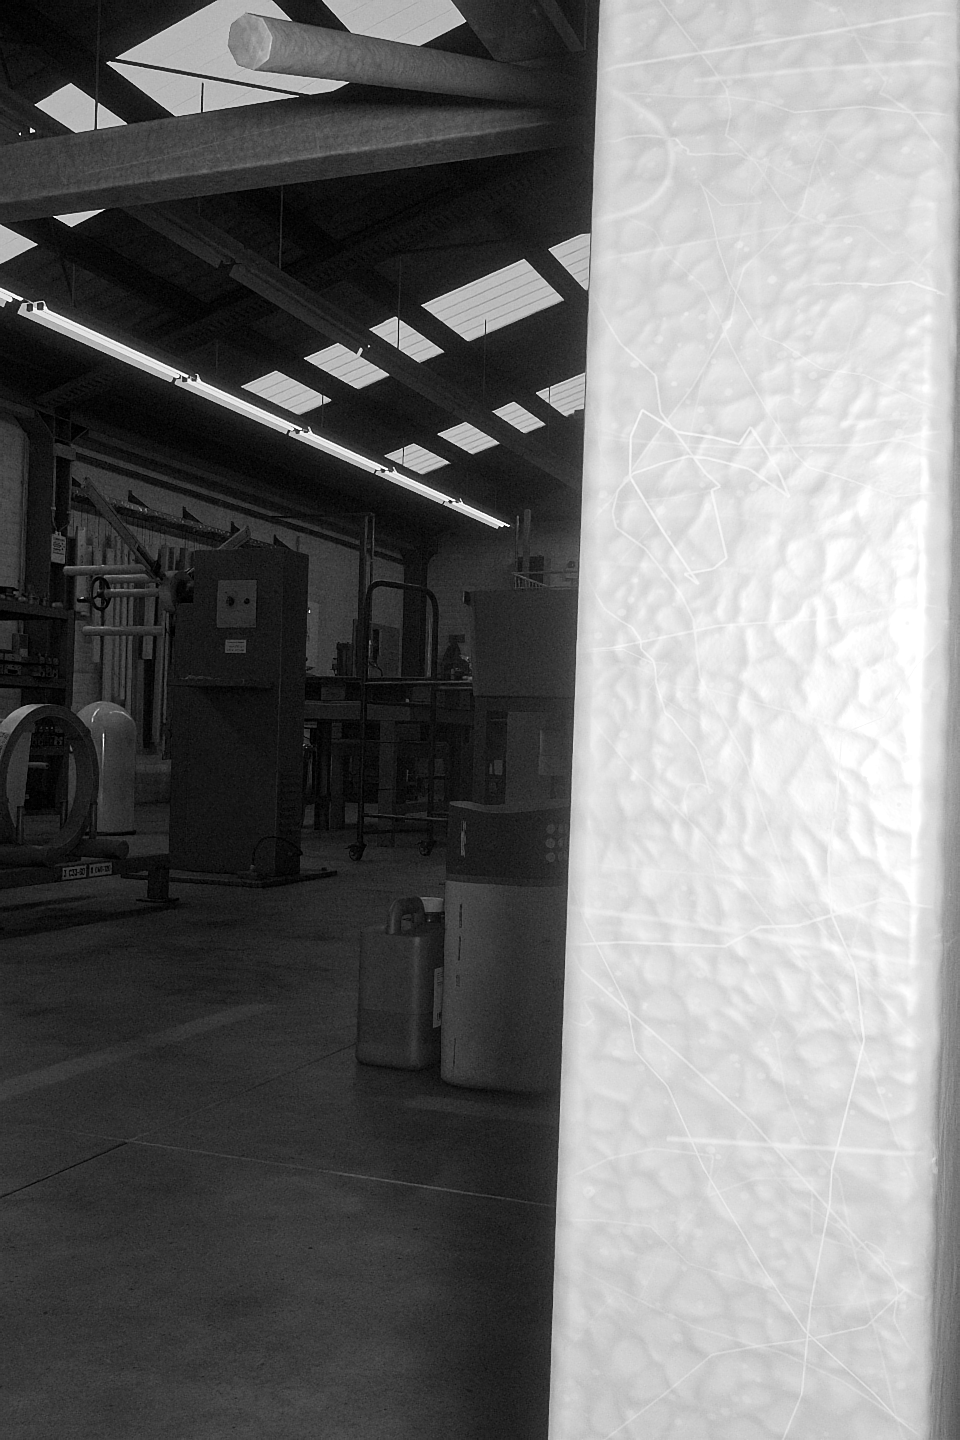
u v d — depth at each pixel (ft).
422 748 27.021
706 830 0.602
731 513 0.606
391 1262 4.654
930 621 0.575
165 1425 3.511
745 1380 0.583
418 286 32.543
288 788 17.182
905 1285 0.563
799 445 0.597
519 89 2.034
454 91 1.841
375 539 48.208
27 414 30.826
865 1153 0.571
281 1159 5.763
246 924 13.035
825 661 0.588
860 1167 0.571
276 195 26.698
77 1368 3.813
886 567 0.581
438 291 33.394
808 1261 0.577
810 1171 0.578
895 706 0.576
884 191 0.590
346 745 27.618
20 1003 8.931
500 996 6.939
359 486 44.828
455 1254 4.744
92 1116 6.334
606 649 0.623
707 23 0.622
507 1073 6.915
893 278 0.586
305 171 2.554
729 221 0.613
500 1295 4.400
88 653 34.143
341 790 27.635
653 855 0.610
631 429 0.624
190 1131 6.136
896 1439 0.561
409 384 31.132
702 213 0.618
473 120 2.381
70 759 24.236
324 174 2.565
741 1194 0.588
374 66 1.580
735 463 0.606
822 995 0.580
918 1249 0.564
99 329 26.922
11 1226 4.895
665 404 0.619
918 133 0.586
